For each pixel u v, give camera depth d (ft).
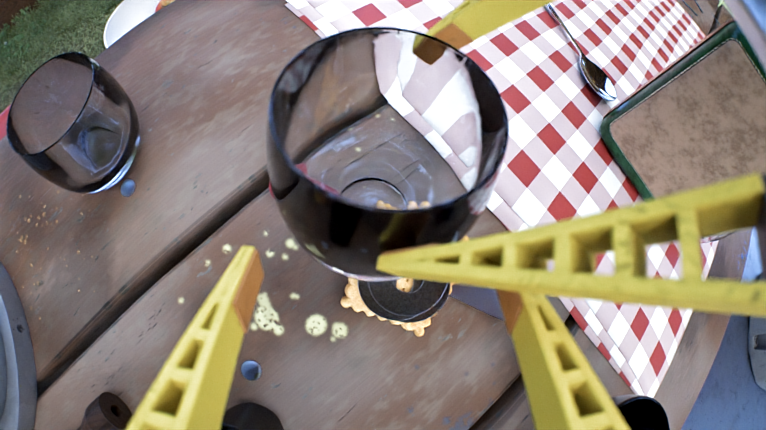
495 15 0.365
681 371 0.881
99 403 0.514
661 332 0.889
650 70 1.234
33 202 0.659
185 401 0.181
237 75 0.864
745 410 1.128
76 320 0.621
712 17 1.781
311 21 0.941
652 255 0.956
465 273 0.250
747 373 1.189
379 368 0.743
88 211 0.695
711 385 1.119
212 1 0.918
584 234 0.187
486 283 0.250
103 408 0.515
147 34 0.850
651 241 0.180
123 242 0.700
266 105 0.855
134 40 0.837
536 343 0.240
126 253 0.696
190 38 0.870
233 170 0.798
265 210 0.789
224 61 0.868
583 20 1.209
